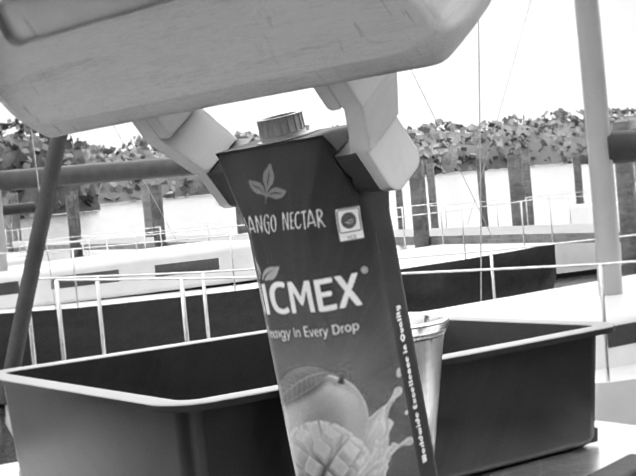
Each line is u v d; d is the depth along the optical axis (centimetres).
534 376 86.4
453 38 37.8
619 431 93.8
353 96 42.0
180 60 43.8
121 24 44.1
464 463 83.5
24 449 90.3
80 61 46.7
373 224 45.8
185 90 44.7
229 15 41.1
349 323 45.8
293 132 46.1
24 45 47.8
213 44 42.4
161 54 44.1
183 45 43.2
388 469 46.4
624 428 94.7
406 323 46.7
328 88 42.3
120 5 43.9
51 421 86.1
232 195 49.3
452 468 83.0
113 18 44.2
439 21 37.2
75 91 48.1
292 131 46.2
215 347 101.3
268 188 46.3
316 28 39.5
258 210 46.7
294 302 46.4
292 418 47.4
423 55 38.1
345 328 45.8
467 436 83.5
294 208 45.7
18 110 50.6
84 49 46.1
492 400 84.5
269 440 75.6
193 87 44.4
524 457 86.4
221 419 73.8
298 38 40.2
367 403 46.1
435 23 37.2
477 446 84.0
